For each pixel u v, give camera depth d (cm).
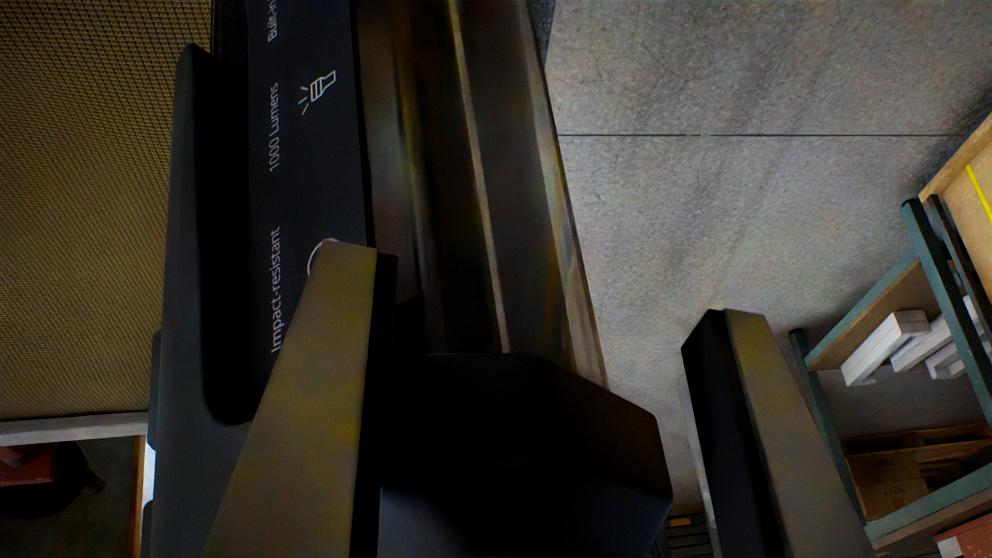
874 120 183.8
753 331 8.1
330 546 5.3
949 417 430.0
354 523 5.5
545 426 6.6
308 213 8.8
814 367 274.9
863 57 164.1
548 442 6.6
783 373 7.9
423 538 6.5
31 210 44.3
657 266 228.5
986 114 187.7
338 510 5.4
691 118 172.5
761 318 8.3
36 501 71.7
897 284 225.1
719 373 7.7
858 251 240.5
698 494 496.5
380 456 5.9
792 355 309.1
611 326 259.2
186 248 9.2
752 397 7.5
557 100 160.7
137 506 252.2
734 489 7.2
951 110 185.2
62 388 59.7
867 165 199.9
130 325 55.7
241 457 5.4
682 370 304.2
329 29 9.6
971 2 155.1
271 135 9.7
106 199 43.2
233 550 5.0
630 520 7.8
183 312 8.9
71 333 55.6
